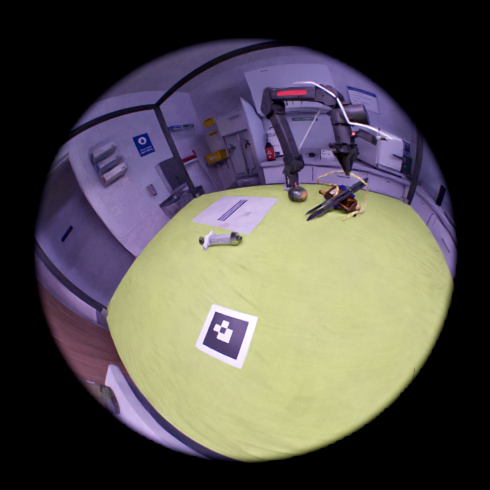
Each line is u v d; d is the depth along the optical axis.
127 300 0.277
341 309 0.145
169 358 0.147
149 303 0.251
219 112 0.974
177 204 0.945
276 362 0.125
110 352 0.301
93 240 0.888
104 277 1.084
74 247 0.551
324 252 0.228
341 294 0.161
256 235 0.321
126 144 0.481
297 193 0.352
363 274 0.165
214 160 1.470
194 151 1.254
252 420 0.056
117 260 1.334
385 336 0.074
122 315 0.236
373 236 0.206
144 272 0.352
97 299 0.894
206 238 0.318
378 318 0.102
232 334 0.171
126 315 0.234
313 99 0.122
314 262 0.221
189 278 0.278
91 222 0.815
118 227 0.679
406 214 0.189
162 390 0.092
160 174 0.937
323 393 0.065
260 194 0.502
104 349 0.269
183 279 0.281
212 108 0.922
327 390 0.066
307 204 0.365
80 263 0.660
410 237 0.140
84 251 0.736
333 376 0.079
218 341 0.166
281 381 0.101
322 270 0.204
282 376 0.107
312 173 0.888
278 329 0.160
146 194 0.889
